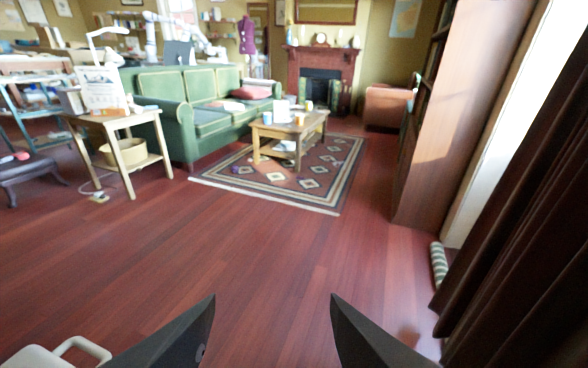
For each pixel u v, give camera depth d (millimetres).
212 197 1909
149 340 74
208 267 1304
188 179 2143
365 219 1757
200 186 2048
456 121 1309
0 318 1015
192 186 2041
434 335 931
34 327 991
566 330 527
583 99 493
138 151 1881
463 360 722
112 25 6143
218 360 921
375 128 3961
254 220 1681
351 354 88
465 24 1124
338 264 1370
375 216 1796
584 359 432
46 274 1214
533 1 1020
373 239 1571
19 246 1366
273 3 4713
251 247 1451
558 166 512
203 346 92
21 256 1305
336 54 4299
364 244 1525
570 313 500
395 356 70
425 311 1143
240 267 1315
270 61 5231
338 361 938
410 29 4167
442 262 1334
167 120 1976
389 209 1888
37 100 3343
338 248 1482
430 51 1914
